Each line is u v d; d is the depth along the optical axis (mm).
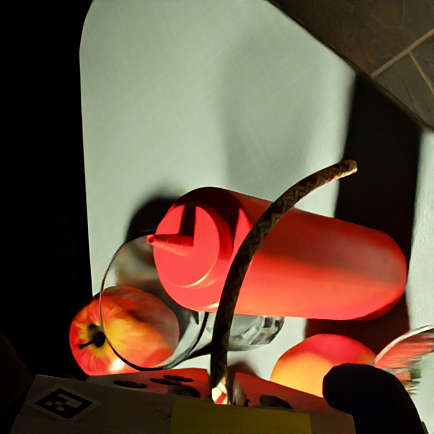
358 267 423
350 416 190
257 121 553
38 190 2052
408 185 481
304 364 451
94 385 187
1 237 2116
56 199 2006
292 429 161
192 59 595
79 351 530
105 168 632
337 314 436
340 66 520
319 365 445
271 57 554
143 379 214
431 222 469
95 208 632
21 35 2198
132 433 151
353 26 1574
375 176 495
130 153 618
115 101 636
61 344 1925
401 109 491
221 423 159
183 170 585
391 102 496
